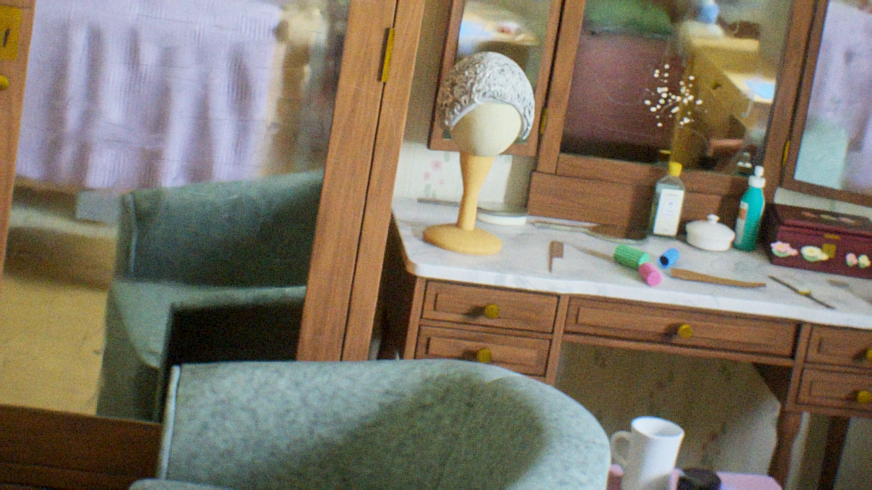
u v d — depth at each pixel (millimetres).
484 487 3353
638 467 3766
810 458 4606
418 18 3698
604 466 3186
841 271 4304
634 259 4109
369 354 4445
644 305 4037
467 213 4083
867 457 4620
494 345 4003
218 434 3557
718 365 4536
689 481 3698
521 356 4013
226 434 3558
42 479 3798
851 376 4101
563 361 4495
